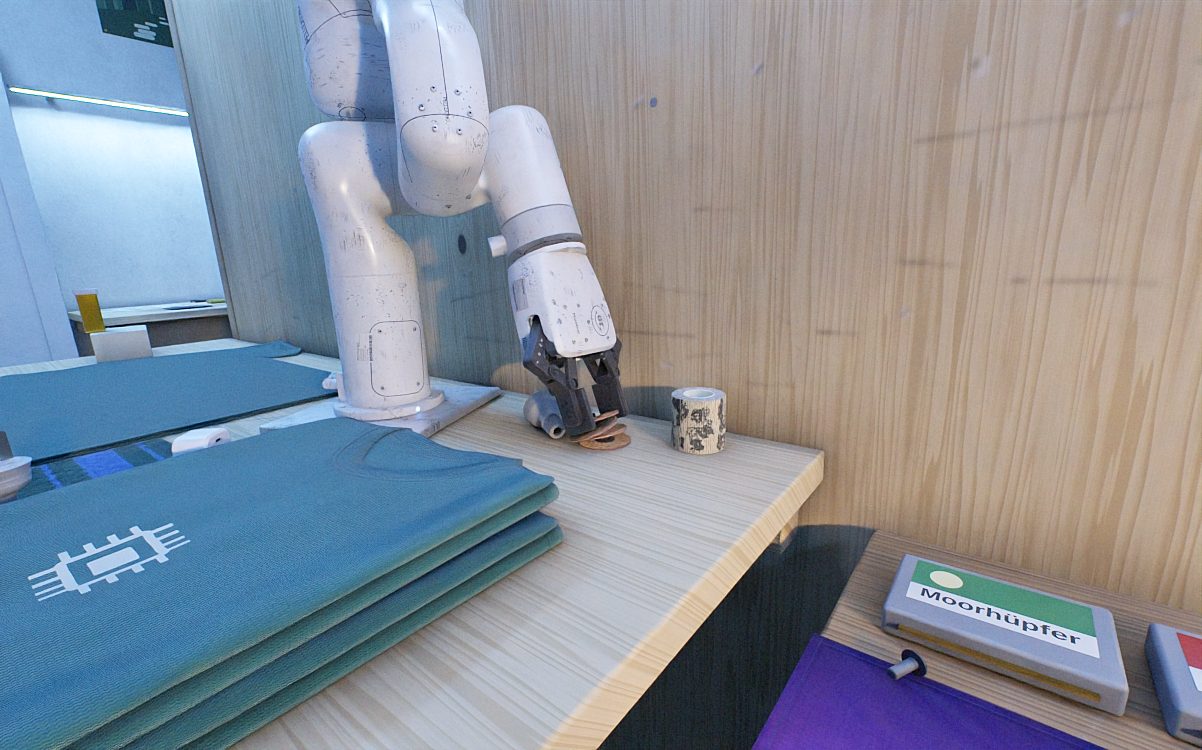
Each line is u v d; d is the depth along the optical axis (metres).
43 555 0.277
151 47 2.467
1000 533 0.408
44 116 2.229
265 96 1.008
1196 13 0.297
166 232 2.589
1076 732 0.259
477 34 0.638
